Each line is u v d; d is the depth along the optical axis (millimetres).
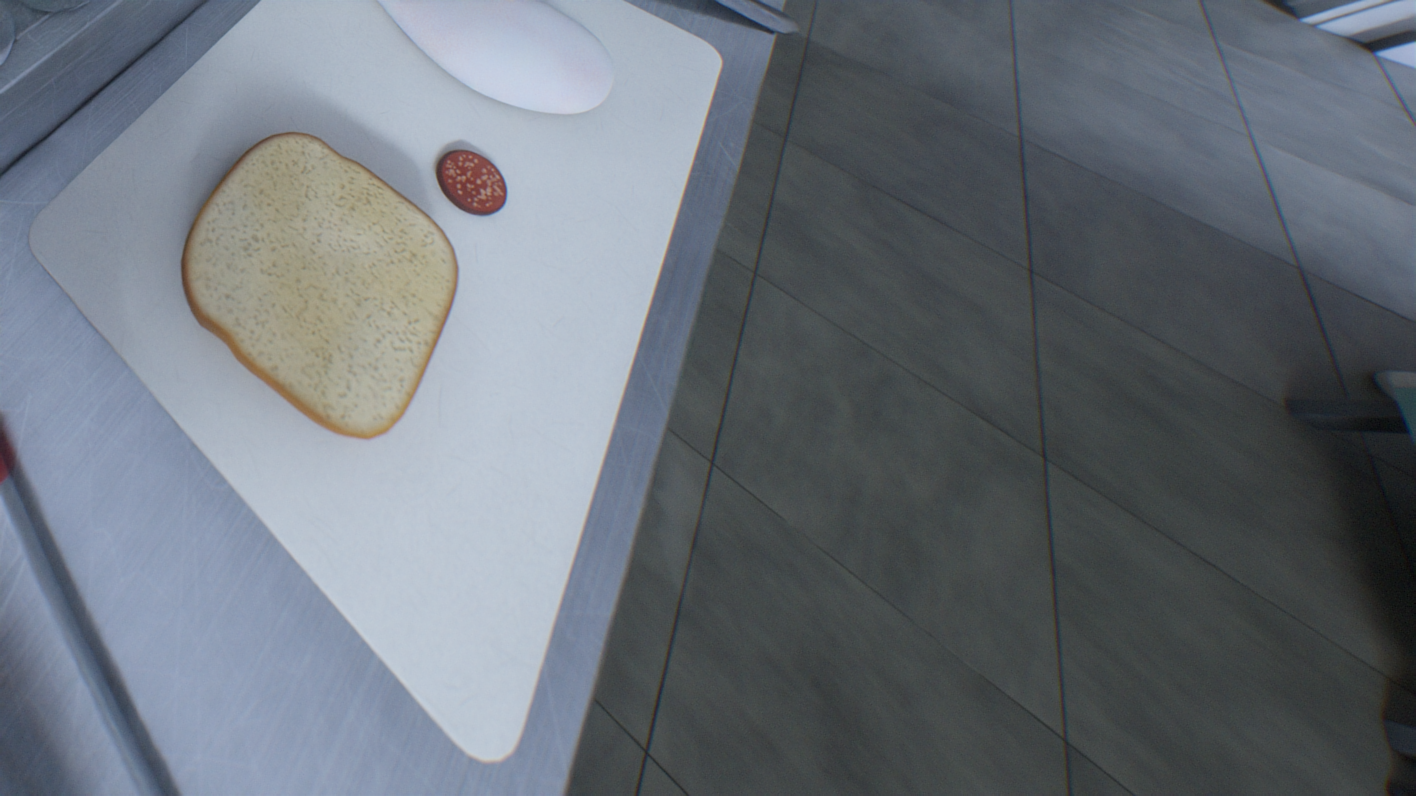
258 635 189
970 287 1097
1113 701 761
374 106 302
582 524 197
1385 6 1461
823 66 1430
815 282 1097
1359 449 944
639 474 218
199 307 215
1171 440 947
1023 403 977
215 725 176
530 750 175
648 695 757
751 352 1018
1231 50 1489
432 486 202
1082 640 797
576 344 232
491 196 266
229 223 236
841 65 1433
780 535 862
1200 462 929
